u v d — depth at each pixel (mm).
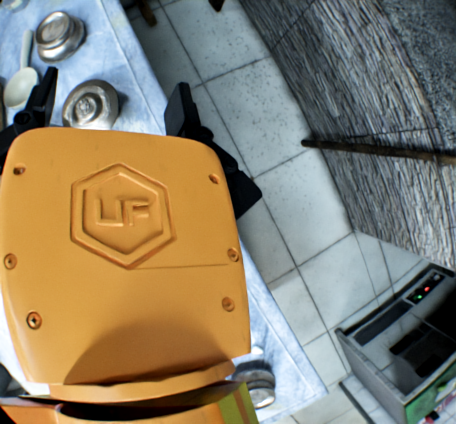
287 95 1550
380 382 1262
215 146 163
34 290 63
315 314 1779
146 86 532
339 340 1822
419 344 1297
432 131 754
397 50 698
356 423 2145
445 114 658
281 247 1660
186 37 1384
